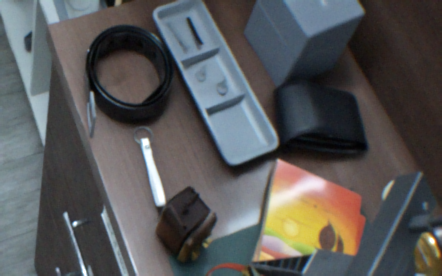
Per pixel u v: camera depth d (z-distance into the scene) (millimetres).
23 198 1864
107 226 941
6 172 1899
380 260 471
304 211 853
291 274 643
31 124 1976
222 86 953
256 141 919
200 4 1003
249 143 917
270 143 908
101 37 949
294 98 901
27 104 2007
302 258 649
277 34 928
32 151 1934
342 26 888
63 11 1464
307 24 875
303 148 918
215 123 929
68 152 1082
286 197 861
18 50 1994
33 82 1870
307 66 936
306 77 965
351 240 839
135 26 961
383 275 471
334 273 575
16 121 1978
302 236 837
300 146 917
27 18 2052
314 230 842
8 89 2028
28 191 1875
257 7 956
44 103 1913
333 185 873
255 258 831
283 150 903
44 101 1916
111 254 957
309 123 877
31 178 1894
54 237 1353
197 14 1012
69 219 1021
